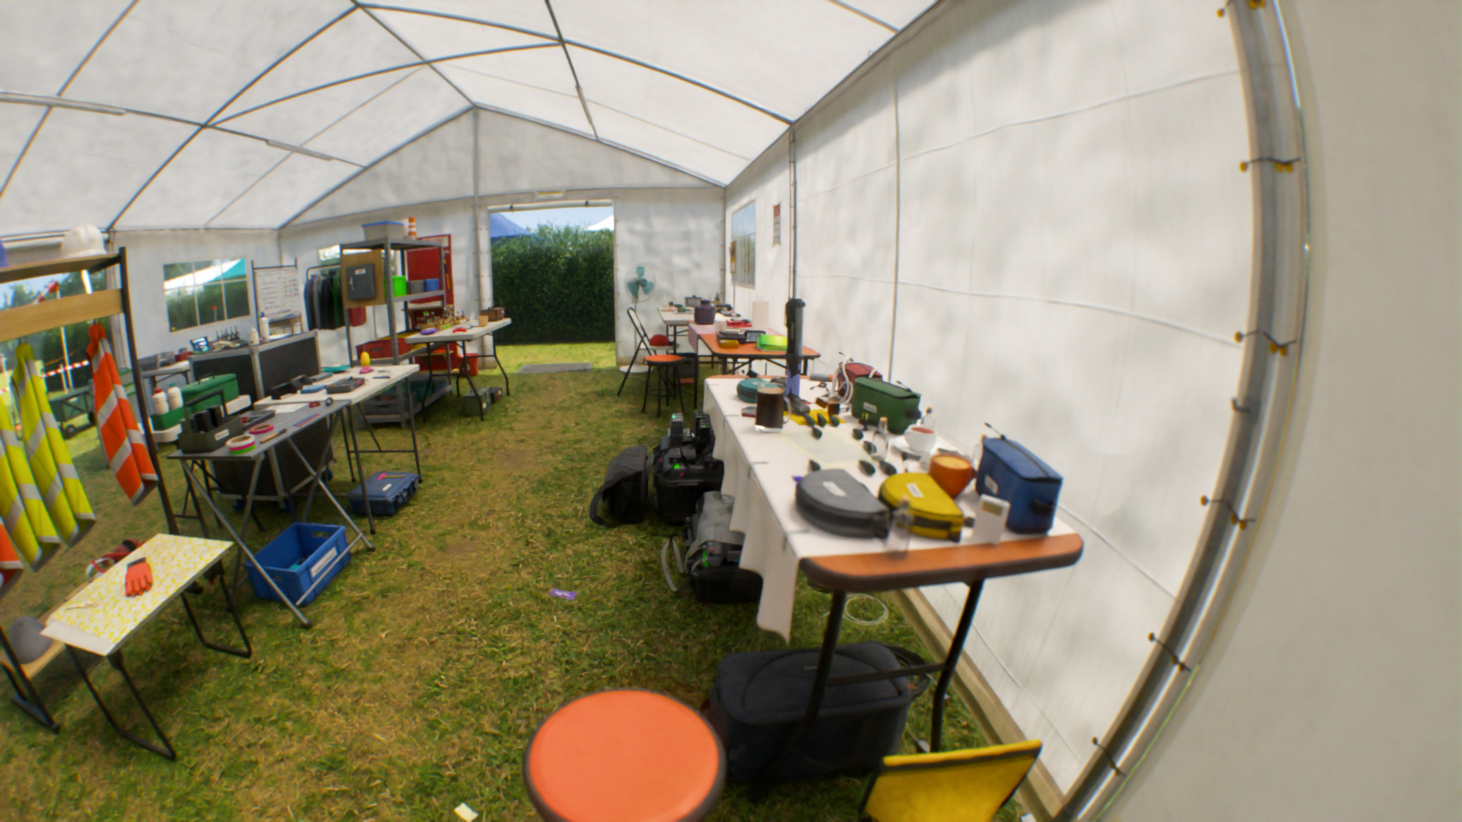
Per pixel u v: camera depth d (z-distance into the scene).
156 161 2.810
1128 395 0.774
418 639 1.686
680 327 6.339
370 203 5.841
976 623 1.329
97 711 1.029
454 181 5.783
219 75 2.439
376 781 1.102
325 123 4.083
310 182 5.190
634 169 5.760
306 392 2.257
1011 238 1.122
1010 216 1.108
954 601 1.467
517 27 2.723
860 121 1.976
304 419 1.801
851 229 2.255
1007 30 0.901
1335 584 0.270
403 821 1.000
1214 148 0.437
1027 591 1.105
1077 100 0.753
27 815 0.548
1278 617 0.375
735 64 2.473
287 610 1.738
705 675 1.547
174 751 0.975
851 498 0.883
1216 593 0.521
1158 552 0.681
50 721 0.858
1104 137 0.711
